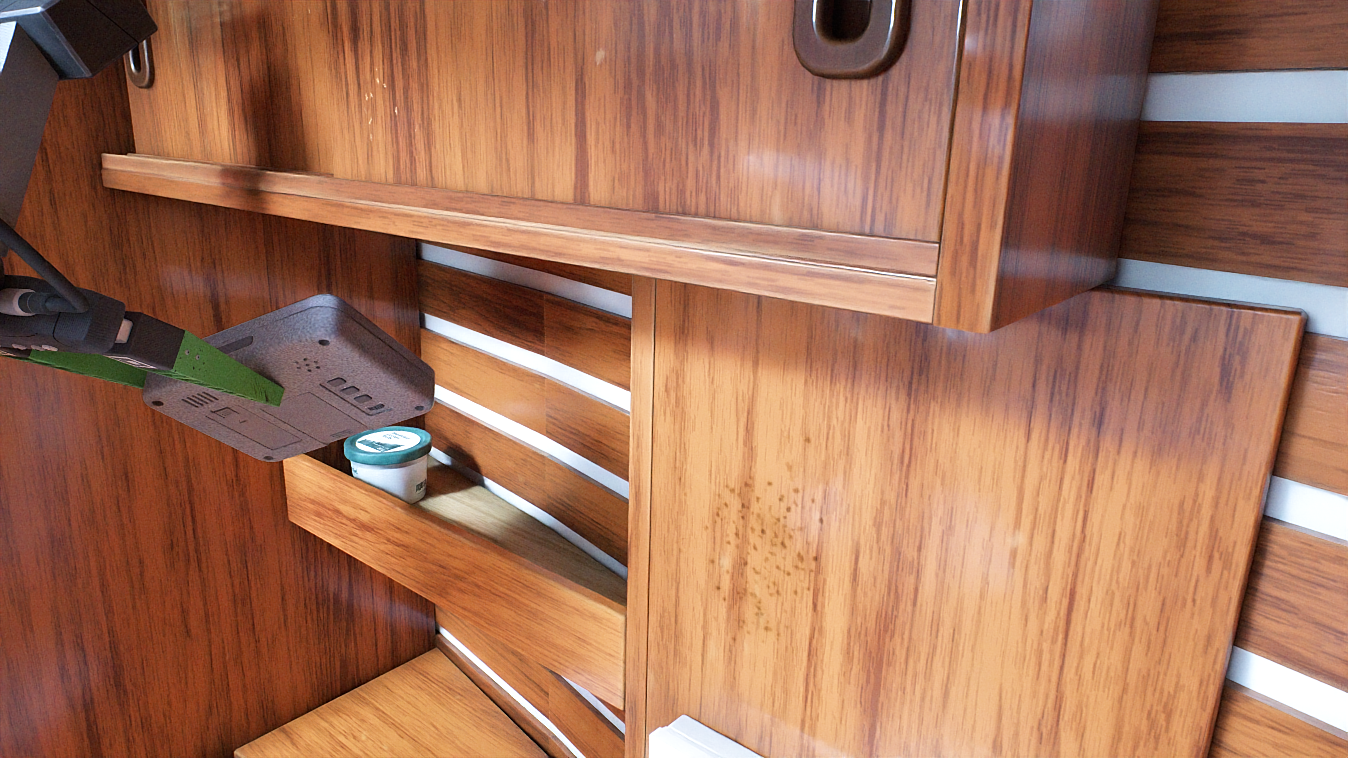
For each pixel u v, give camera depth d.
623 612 0.499
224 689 0.730
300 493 0.717
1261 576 0.298
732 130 0.273
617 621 0.498
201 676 0.713
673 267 0.291
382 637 0.846
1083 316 0.309
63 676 0.632
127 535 0.647
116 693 0.663
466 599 0.592
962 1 0.223
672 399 0.439
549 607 0.536
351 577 0.806
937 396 0.349
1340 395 0.273
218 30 0.495
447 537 0.592
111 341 0.372
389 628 0.851
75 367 0.459
